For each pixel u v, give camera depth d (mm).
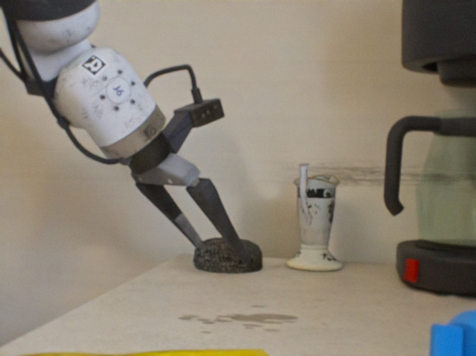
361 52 962
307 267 849
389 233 961
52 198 1034
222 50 991
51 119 1031
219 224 775
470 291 693
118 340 499
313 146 974
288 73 977
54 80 755
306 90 974
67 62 775
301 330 544
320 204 849
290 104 978
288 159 980
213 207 760
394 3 954
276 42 979
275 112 981
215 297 669
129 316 577
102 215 1022
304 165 822
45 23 686
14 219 1043
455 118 743
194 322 562
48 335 507
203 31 994
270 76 981
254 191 988
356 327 560
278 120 981
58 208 1032
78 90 709
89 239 1026
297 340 513
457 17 703
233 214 993
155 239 1011
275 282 764
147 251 1013
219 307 623
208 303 639
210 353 382
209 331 533
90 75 708
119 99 721
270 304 643
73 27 691
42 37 702
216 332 530
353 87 964
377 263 939
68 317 567
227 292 697
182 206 1004
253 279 780
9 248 1045
